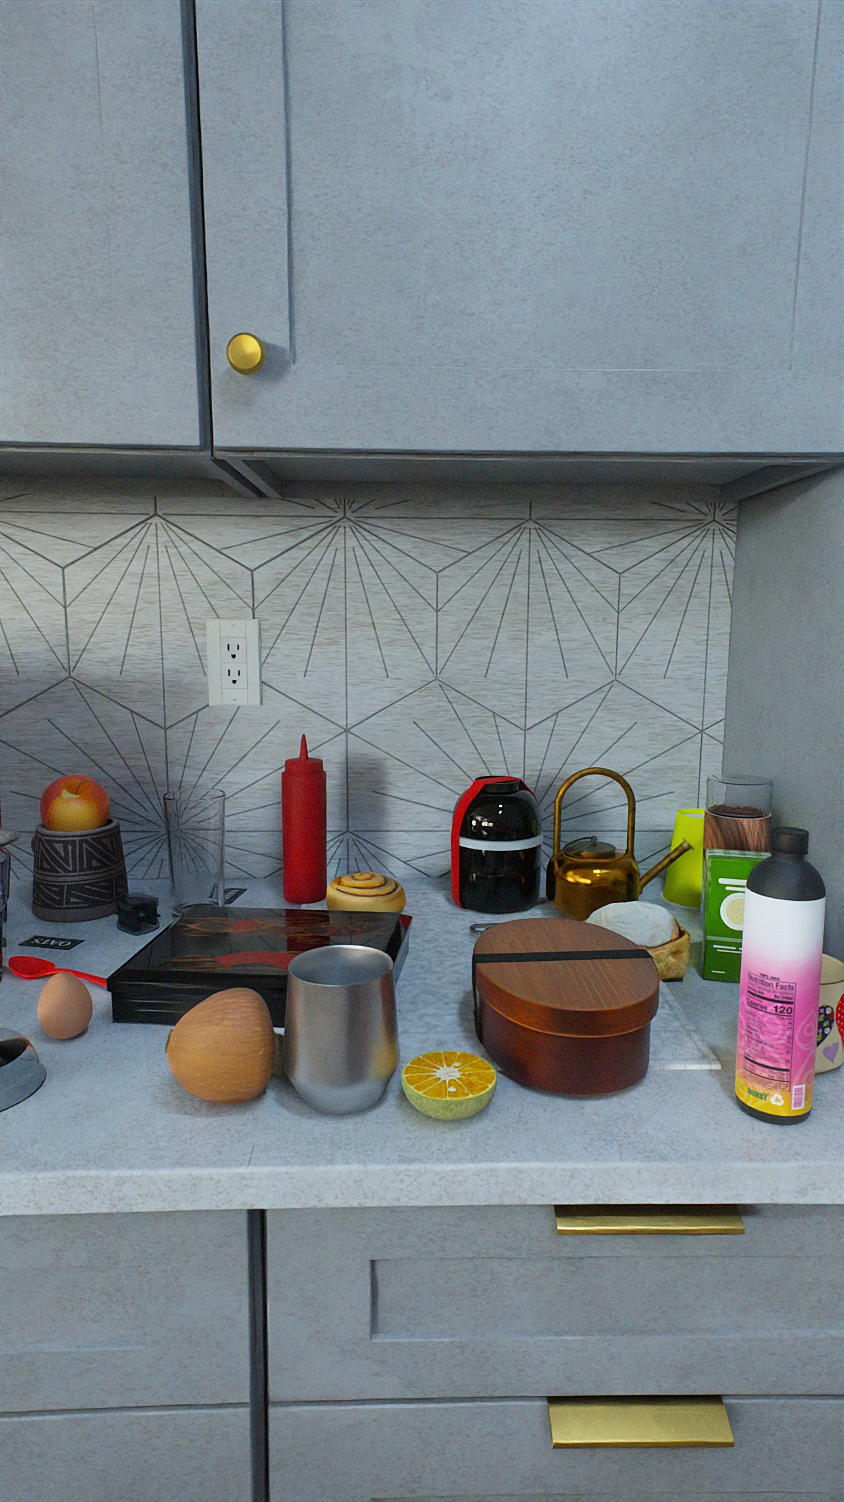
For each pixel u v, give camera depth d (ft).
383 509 3.770
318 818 3.581
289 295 2.637
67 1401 2.072
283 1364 2.076
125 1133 2.057
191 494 3.753
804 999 2.056
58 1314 2.062
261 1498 2.210
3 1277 2.044
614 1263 2.086
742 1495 2.189
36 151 2.572
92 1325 2.069
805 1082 2.093
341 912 3.074
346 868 4.007
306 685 3.875
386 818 3.977
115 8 2.505
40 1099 2.200
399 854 4.005
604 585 3.846
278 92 2.547
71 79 2.547
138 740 3.890
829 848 2.986
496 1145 2.015
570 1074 2.181
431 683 3.890
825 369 2.706
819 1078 2.324
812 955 2.046
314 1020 2.058
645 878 3.446
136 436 2.676
